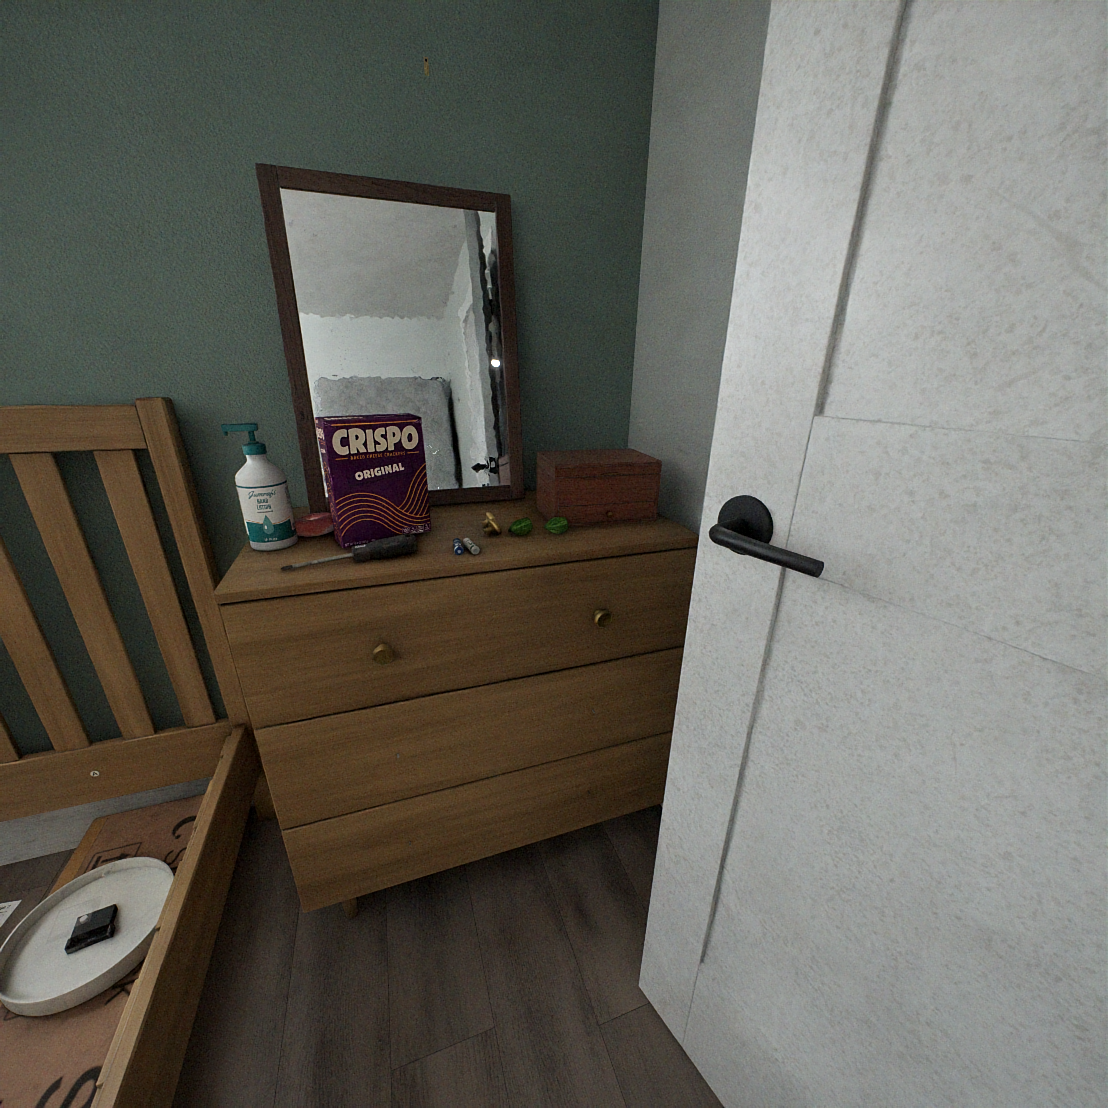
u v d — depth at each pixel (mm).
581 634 910
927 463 385
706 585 596
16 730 1065
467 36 898
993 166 328
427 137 931
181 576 1064
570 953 996
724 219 872
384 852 942
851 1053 569
